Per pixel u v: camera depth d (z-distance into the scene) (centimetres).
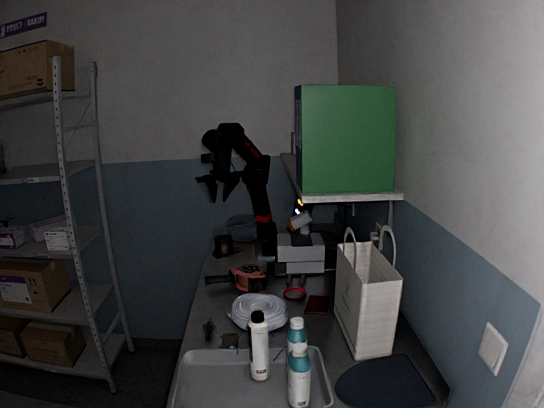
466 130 71.0
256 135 196.1
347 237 174.3
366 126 106.5
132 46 181.1
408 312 104.9
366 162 109.2
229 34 182.0
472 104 67.4
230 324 112.6
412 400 73.8
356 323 91.8
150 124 192.5
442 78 79.2
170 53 183.3
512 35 49.9
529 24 44.5
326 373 82.4
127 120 191.3
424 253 95.0
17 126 188.4
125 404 176.1
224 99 190.7
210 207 205.0
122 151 195.5
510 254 56.4
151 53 182.7
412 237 103.5
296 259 142.2
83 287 165.1
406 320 99.7
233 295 130.8
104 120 190.7
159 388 192.3
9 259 181.2
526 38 46.2
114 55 181.8
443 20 73.8
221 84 188.6
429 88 86.9
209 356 93.0
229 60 185.6
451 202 79.8
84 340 204.9
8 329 177.4
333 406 76.3
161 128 193.3
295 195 204.8
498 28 53.5
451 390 69.1
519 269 53.4
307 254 141.6
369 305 87.9
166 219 206.0
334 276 142.9
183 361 87.9
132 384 193.5
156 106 190.2
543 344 42.8
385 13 110.6
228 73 187.3
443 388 72.6
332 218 208.9
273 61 186.4
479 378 62.0
